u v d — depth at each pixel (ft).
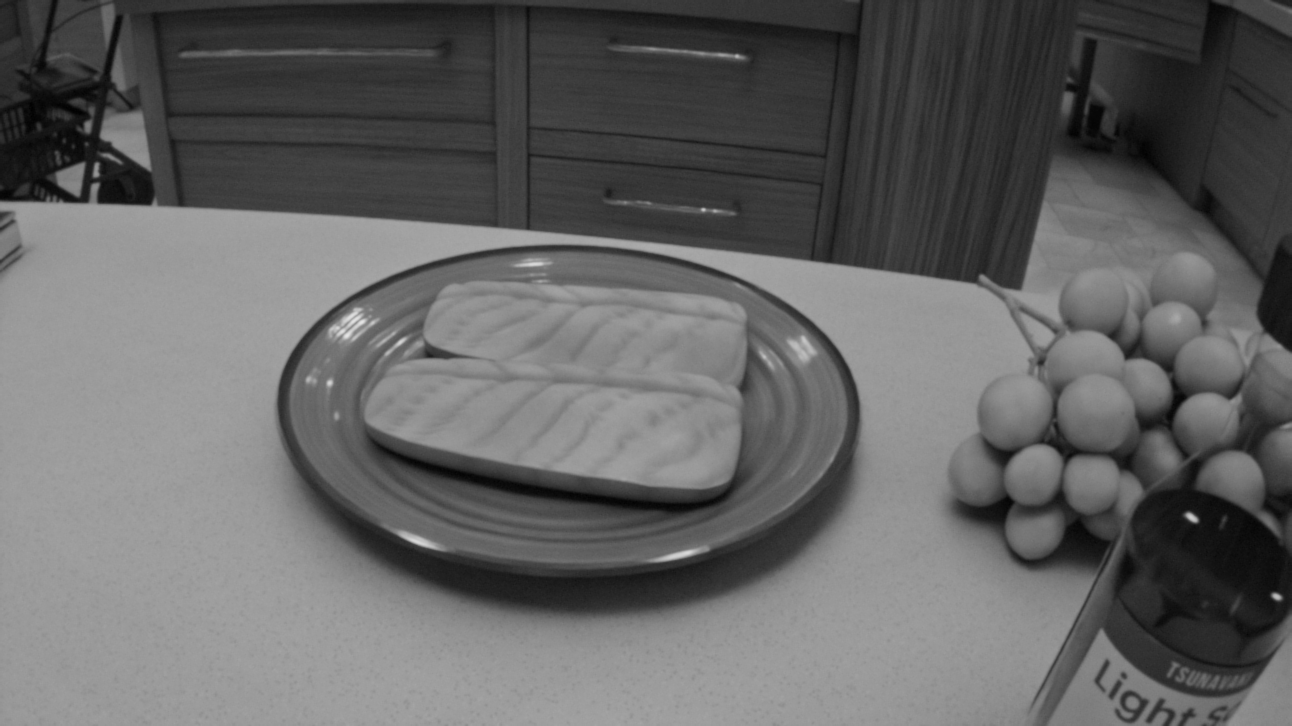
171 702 0.804
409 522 0.935
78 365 1.278
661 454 0.989
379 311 1.291
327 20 4.761
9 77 8.046
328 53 4.677
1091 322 0.960
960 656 0.851
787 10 4.164
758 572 0.957
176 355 1.299
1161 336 0.971
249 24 4.849
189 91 5.146
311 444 1.034
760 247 4.949
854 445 1.023
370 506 0.949
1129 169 11.292
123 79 12.304
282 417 1.069
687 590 0.937
